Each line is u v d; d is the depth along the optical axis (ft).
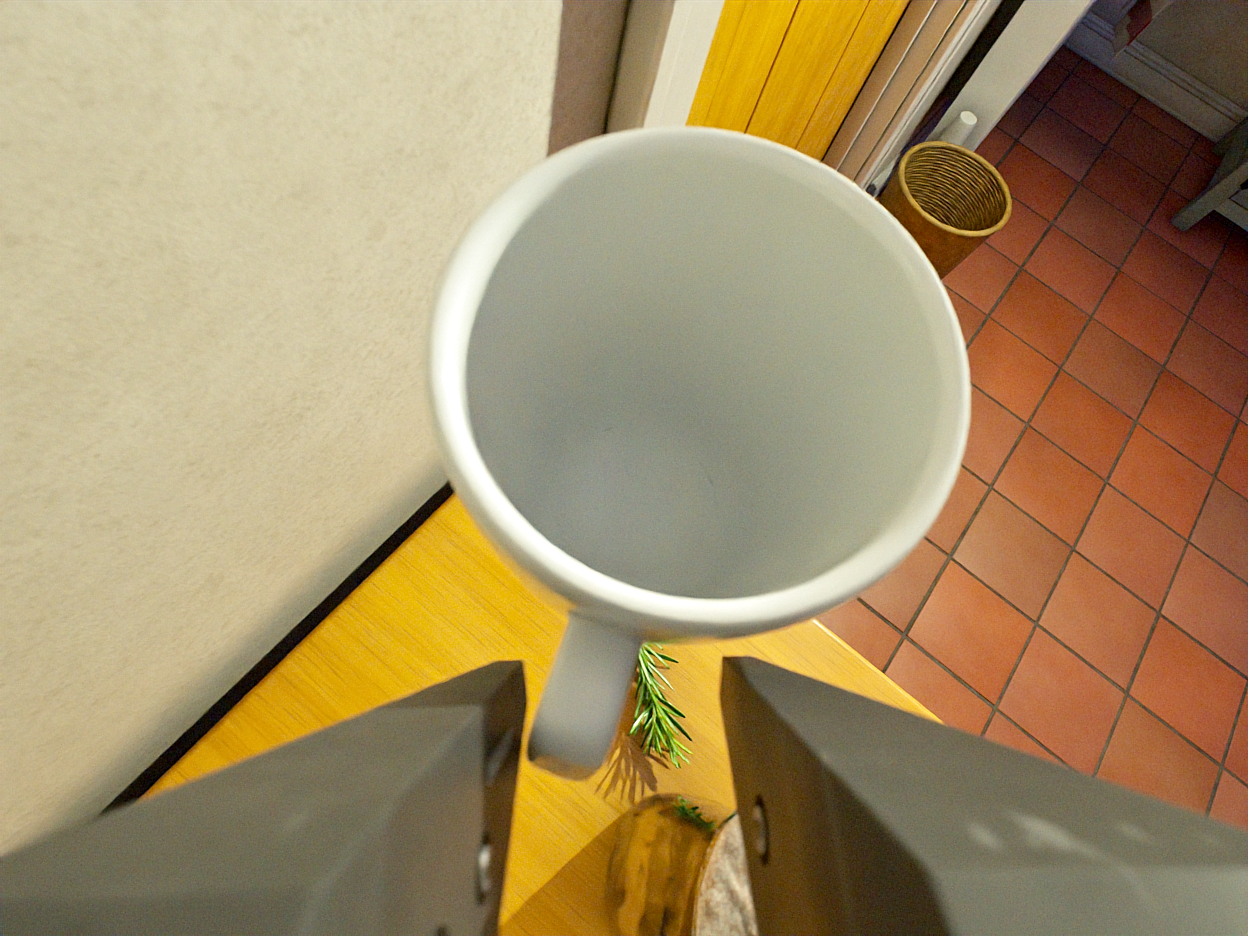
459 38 0.811
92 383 0.713
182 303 0.737
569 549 0.622
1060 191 6.366
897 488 0.372
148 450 0.842
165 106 0.588
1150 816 0.170
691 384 0.610
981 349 5.479
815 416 0.511
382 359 1.145
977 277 5.772
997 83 4.859
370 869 0.168
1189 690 4.654
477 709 0.295
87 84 0.531
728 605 0.315
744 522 0.611
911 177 5.120
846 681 1.675
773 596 0.320
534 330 0.486
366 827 0.170
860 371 0.447
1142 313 5.946
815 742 0.236
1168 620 4.839
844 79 3.534
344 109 0.742
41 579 0.842
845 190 0.387
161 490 0.911
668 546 0.643
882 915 0.169
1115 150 6.731
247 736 1.413
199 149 0.638
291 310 0.883
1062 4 4.362
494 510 0.316
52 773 1.172
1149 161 6.756
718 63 2.094
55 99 0.520
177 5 0.545
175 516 0.973
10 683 0.926
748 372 0.561
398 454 1.455
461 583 1.603
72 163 0.559
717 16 1.174
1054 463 5.177
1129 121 6.944
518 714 0.405
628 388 0.625
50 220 0.574
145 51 0.548
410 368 1.246
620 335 0.560
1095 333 5.761
